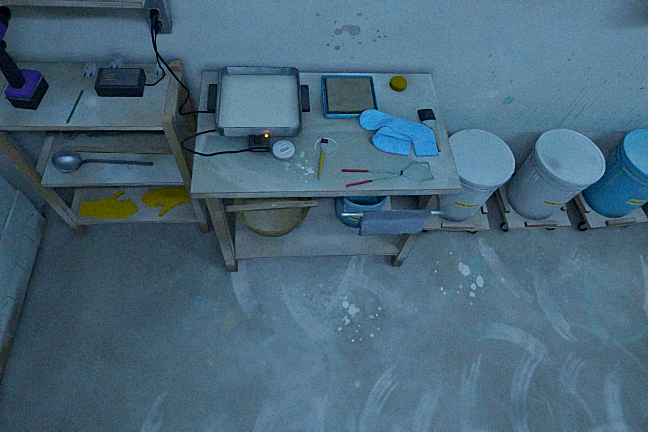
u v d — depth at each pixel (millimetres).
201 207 1932
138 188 2077
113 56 1555
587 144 1959
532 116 2003
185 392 1762
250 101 1515
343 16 1475
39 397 1712
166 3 1380
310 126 1533
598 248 2253
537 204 2057
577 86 1850
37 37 1466
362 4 1441
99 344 1828
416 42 1591
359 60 1647
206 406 1743
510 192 2181
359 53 1618
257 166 1431
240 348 1865
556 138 1962
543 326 2020
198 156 1432
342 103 1561
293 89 1559
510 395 1856
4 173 1820
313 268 2074
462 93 1840
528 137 2141
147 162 1767
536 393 1868
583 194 2262
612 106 1980
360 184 1428
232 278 2017
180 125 1895
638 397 1894
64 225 2083
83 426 1675
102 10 1396
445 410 1806
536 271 2159
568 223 2180
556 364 1937
